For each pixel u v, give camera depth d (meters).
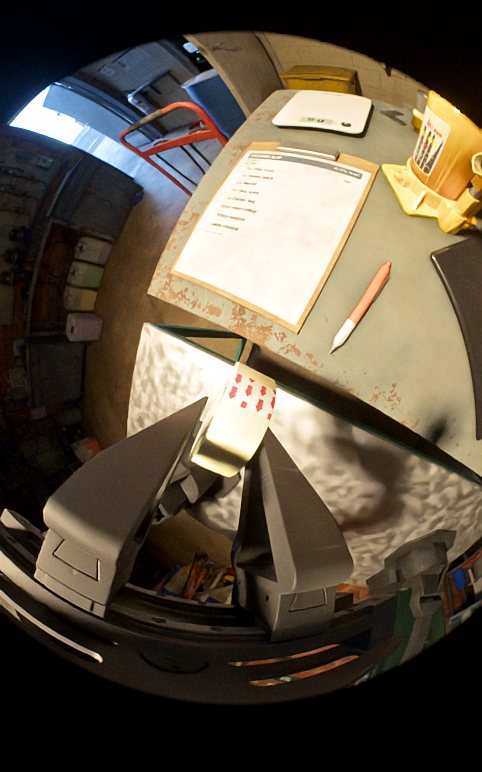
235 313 0.252
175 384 0.376
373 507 0.241
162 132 1.131
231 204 0.225
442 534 0.152
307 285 0.206
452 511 0.156
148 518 0.052
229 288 0.246
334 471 0.269
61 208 0.855
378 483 0.237
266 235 0.214
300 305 0.213
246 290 0.237
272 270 0.220
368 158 0.126
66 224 1.007
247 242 0.226
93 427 2.265
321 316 0.209
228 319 0.257
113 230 1.488
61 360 1.660
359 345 0.195
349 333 0.190
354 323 0.185
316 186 0.172
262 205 0.208
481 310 0.103
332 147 0.143
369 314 0.185
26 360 1.231
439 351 0.149
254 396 0.073
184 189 0.728
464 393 0.134
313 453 0.282
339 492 0.268
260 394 0.075
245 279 0.235
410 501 0.208
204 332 0.592
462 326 0.124
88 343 1.958
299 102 0.108
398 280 0.162
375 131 0.093
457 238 0.103
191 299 0.277
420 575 0.111
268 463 0.062
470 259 0.096
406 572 0.145
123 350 1.666
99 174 0.903
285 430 0.297
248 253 0.228
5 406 1.304
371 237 0.165
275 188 0.195
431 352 0.155
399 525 0.214
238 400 0.070
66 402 2.203
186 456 0.310
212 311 0.265
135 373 0.427
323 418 0.270
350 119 0.093
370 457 0.243
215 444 0.067
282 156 0.176
